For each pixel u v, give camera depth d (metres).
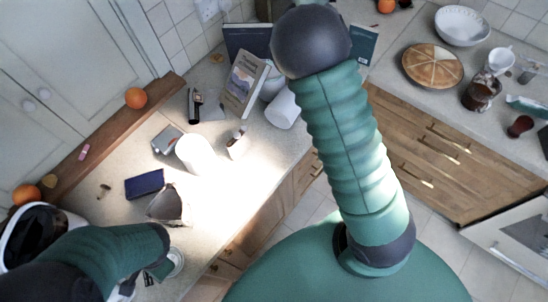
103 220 0.936
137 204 0.957
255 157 1.013
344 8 1.358
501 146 0.973
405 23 1.289
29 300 0.177
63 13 0.734
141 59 1.016
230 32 1.065
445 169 1.327
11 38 0.668
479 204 1.340
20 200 0.835
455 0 1.272
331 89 0.323
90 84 0.915
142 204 0.956
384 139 1.476
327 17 0.303
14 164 0.841
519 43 1.199
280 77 1.022
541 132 0.965
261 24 1.049
